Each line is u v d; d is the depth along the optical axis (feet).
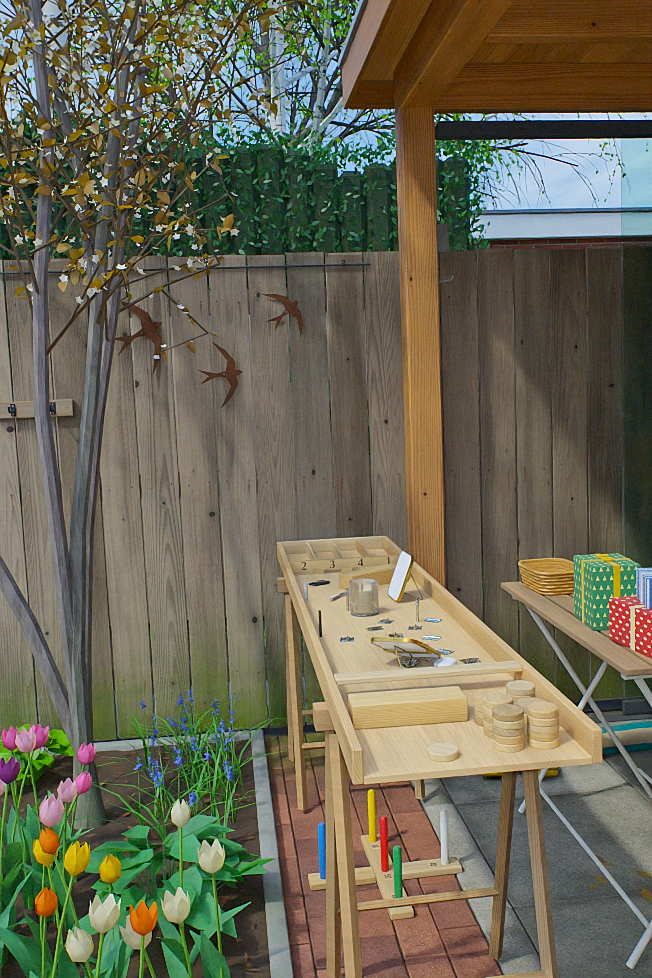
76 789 7.243
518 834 9.048
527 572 9.010
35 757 10.246
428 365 11.001
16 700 11.408
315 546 11.247
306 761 11.006
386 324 11.452
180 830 6.755
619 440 11.969
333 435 11.522
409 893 8.082
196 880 7.233
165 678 11.598
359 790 10.164
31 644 9.219
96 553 11.330
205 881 7.468
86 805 9.336
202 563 11.500
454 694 5.557
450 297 11.510
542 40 8.709
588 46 10.414
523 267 11.575
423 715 5.478
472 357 11.624
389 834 9.149
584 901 7.852
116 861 6.493
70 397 11.095
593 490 12.000
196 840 7.513
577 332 11.749
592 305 11.734
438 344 10.988
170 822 9.437
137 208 7.928
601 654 6.900
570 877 8.236
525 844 8.849
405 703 5.459
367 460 11.607
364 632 7.571
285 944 7.185
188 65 7.267
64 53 7.834
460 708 5.497
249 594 11.608
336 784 5.866
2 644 11.315
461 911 7.775
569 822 9.250
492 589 11.983
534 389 11.760
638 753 10.859
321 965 7.127
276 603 11.661
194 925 7.009
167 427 11.268
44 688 11.432
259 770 10.467
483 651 6.916
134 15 6.448
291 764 10.932
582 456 11.933
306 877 8.411
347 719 5.205
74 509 8.737
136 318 11.087
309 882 8.261
